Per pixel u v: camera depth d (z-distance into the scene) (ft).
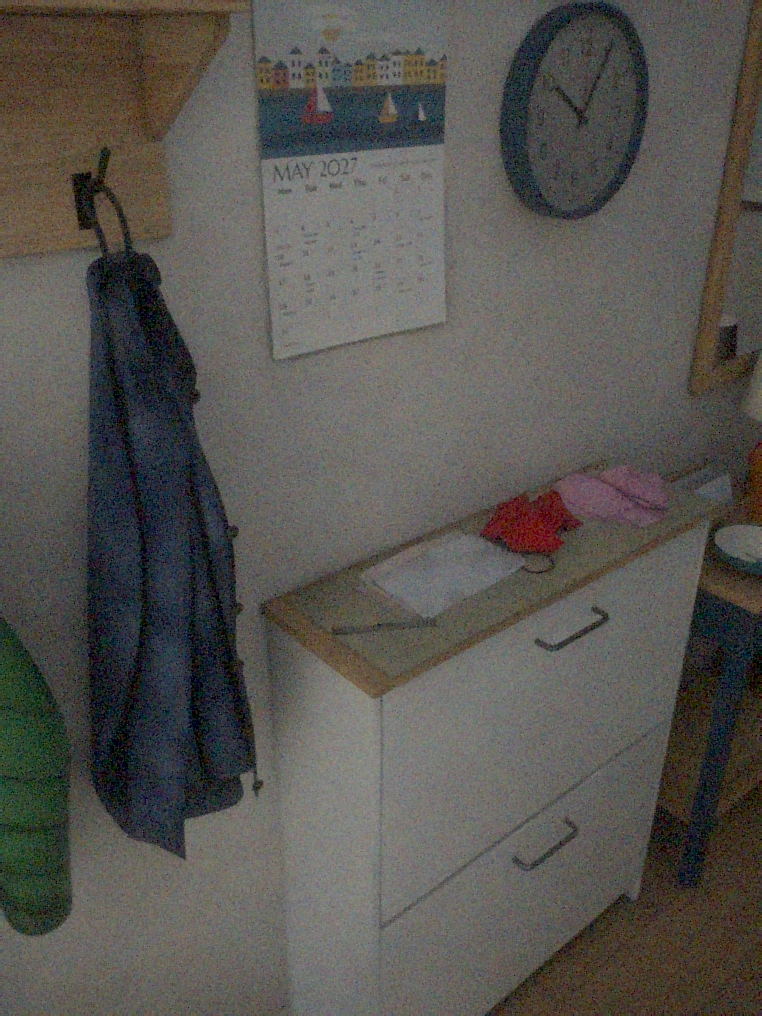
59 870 3.449
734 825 7.572
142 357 2.985
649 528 5.109
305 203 3.765
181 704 3.527
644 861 6.737
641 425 6.132
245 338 3.842
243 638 4.444
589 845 5.981
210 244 3.582
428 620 4.279
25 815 3.093
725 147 5.626
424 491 4.930
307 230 3.815
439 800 4.575
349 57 3.663
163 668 3.479
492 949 5.583
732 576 6.046
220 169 3.498
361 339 4.260
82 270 3.288
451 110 4.128
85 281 3.309
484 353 4.852
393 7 3.713
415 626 4.235
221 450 3.965
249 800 4.892
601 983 6.300
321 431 4.300
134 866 4.509
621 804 6.086
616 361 5.676
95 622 3.488
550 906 5.920
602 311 5.399
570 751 5.325
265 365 3.957
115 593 3.325
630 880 6.688
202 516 3.479
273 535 4.335
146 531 3.310
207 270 3.614
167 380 3.289
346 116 3.750
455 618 4.309
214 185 3.505
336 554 4.659
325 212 3.844
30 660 2.904
